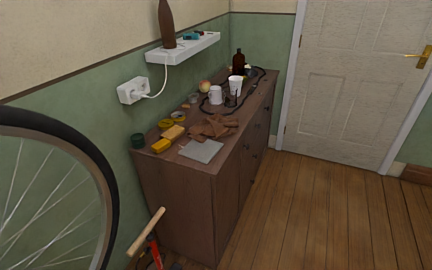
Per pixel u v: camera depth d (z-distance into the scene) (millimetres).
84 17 751
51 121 445
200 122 1195
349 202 1776
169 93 1289
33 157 701
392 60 1544
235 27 1849
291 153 2270
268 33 1771
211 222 1121
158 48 1088
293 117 2068
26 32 616
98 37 813
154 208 1289
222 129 1078
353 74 1686
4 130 381
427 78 1518
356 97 1773
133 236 1271
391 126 1771
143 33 1008
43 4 638
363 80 1690
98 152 561
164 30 1133
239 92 1439
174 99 1349
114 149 999
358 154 2005
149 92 1130
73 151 506
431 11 1349
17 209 692
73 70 756
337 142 2025
